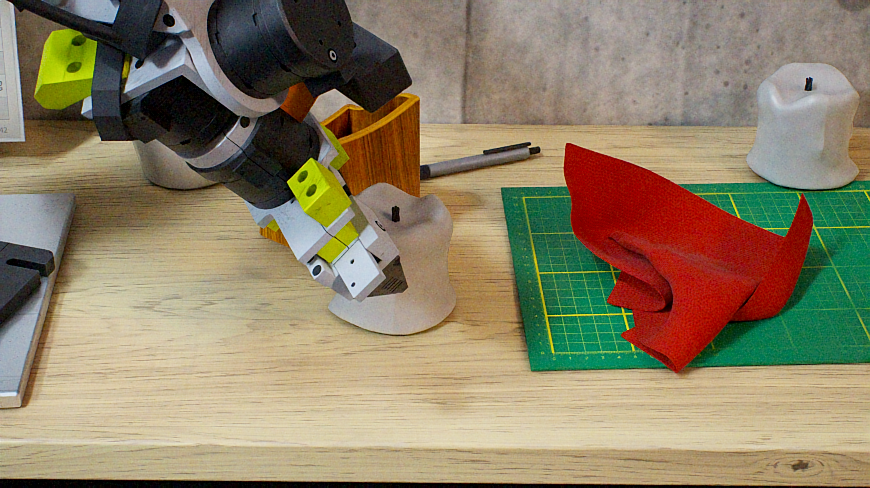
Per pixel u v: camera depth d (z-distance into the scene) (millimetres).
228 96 768
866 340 948
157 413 887
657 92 1189
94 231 1059
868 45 1167
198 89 797
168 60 768
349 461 871
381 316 946
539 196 1098
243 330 959
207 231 1060
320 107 1198
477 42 1167
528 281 1003
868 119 1200
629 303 978
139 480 923
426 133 1186
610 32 1162
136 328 960
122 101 785
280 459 871
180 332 957
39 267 986
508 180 1124
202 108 802
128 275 1012
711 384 914
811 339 949
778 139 1093
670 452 866
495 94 1191
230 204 1092
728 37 1164
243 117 820
